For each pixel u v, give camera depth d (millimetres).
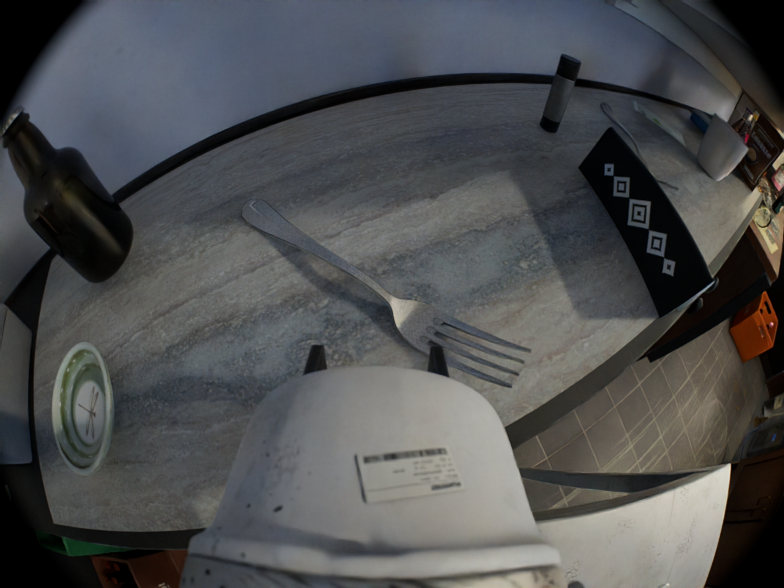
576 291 175
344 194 209
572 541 122
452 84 300
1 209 96
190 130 229
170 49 144
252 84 224
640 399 1075
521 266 183
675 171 256
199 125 231
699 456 888
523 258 185
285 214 202
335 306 171
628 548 111
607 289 176
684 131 338
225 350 158
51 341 153
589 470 960
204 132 241
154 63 145
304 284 177
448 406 66
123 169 212
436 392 70
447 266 182
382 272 180
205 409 142
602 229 199
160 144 220
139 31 106
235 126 252
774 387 861
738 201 259
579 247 191
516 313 169
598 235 196
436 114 260
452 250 187
